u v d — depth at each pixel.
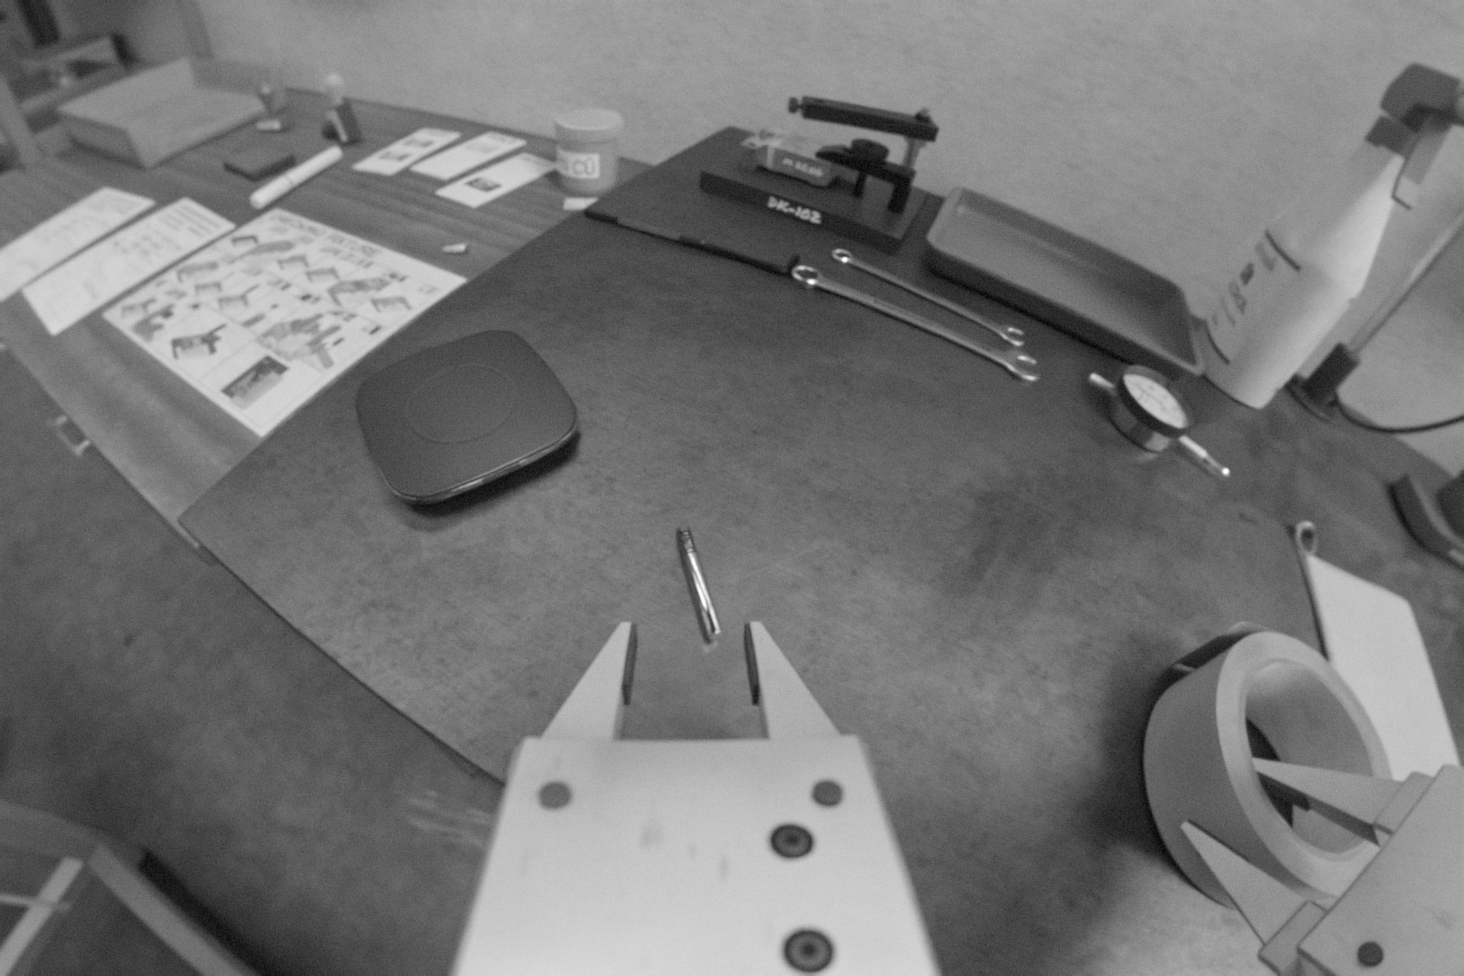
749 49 0.524
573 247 0.395
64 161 0.612
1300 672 0.201
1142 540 0.296
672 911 0.081
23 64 0.786
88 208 0.522
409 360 0.291
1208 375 0.415
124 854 0.660
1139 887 0.183
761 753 0.114
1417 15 0.249
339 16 0.670
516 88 0.658
